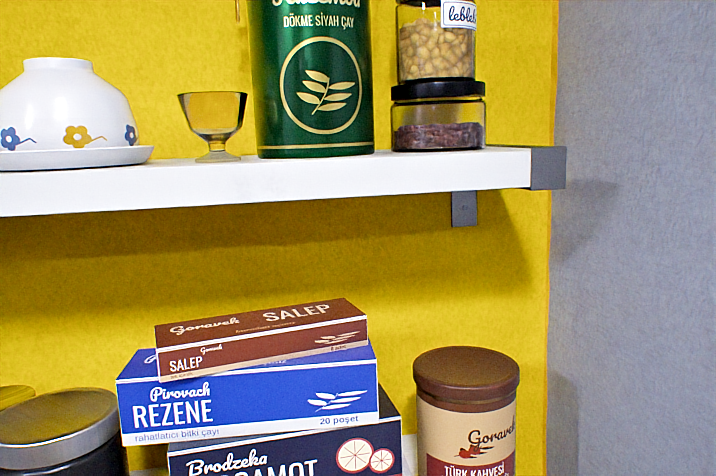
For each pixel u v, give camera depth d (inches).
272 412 18.37
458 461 19.92
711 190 16.57
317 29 17.17
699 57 16.68
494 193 25.47
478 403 19.44
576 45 22.91
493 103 24.75
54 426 17.86
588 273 23.16
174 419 18.06
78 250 22.79
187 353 17.40
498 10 24.09
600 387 22.90
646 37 18.84
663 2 17.97
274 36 17.41
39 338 23.11
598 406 23.14
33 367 23.26
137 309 23.59
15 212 15.24
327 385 18.41
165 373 17.25
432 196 24.98
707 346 17.16
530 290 26.61
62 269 22.80
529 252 26.27
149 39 21.92
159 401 17.90
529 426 27.88
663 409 19.30
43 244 22.52
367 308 25.35
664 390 19.18
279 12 17.19
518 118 25.06
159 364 17.15
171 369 17.30
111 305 23.38
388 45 23.54
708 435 17.38
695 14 16.72
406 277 25.42
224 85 22.68
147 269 23.39
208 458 17.97
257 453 18.33
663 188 18.53
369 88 18.74
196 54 22.30
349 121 18.02
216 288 24.01
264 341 18.24
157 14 21.81
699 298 17.33
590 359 23.47
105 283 23.19
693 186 17.25
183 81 22.39
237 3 18.08
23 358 23.13
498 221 25.73
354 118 18.14
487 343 26.71
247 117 23.04
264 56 17.78
